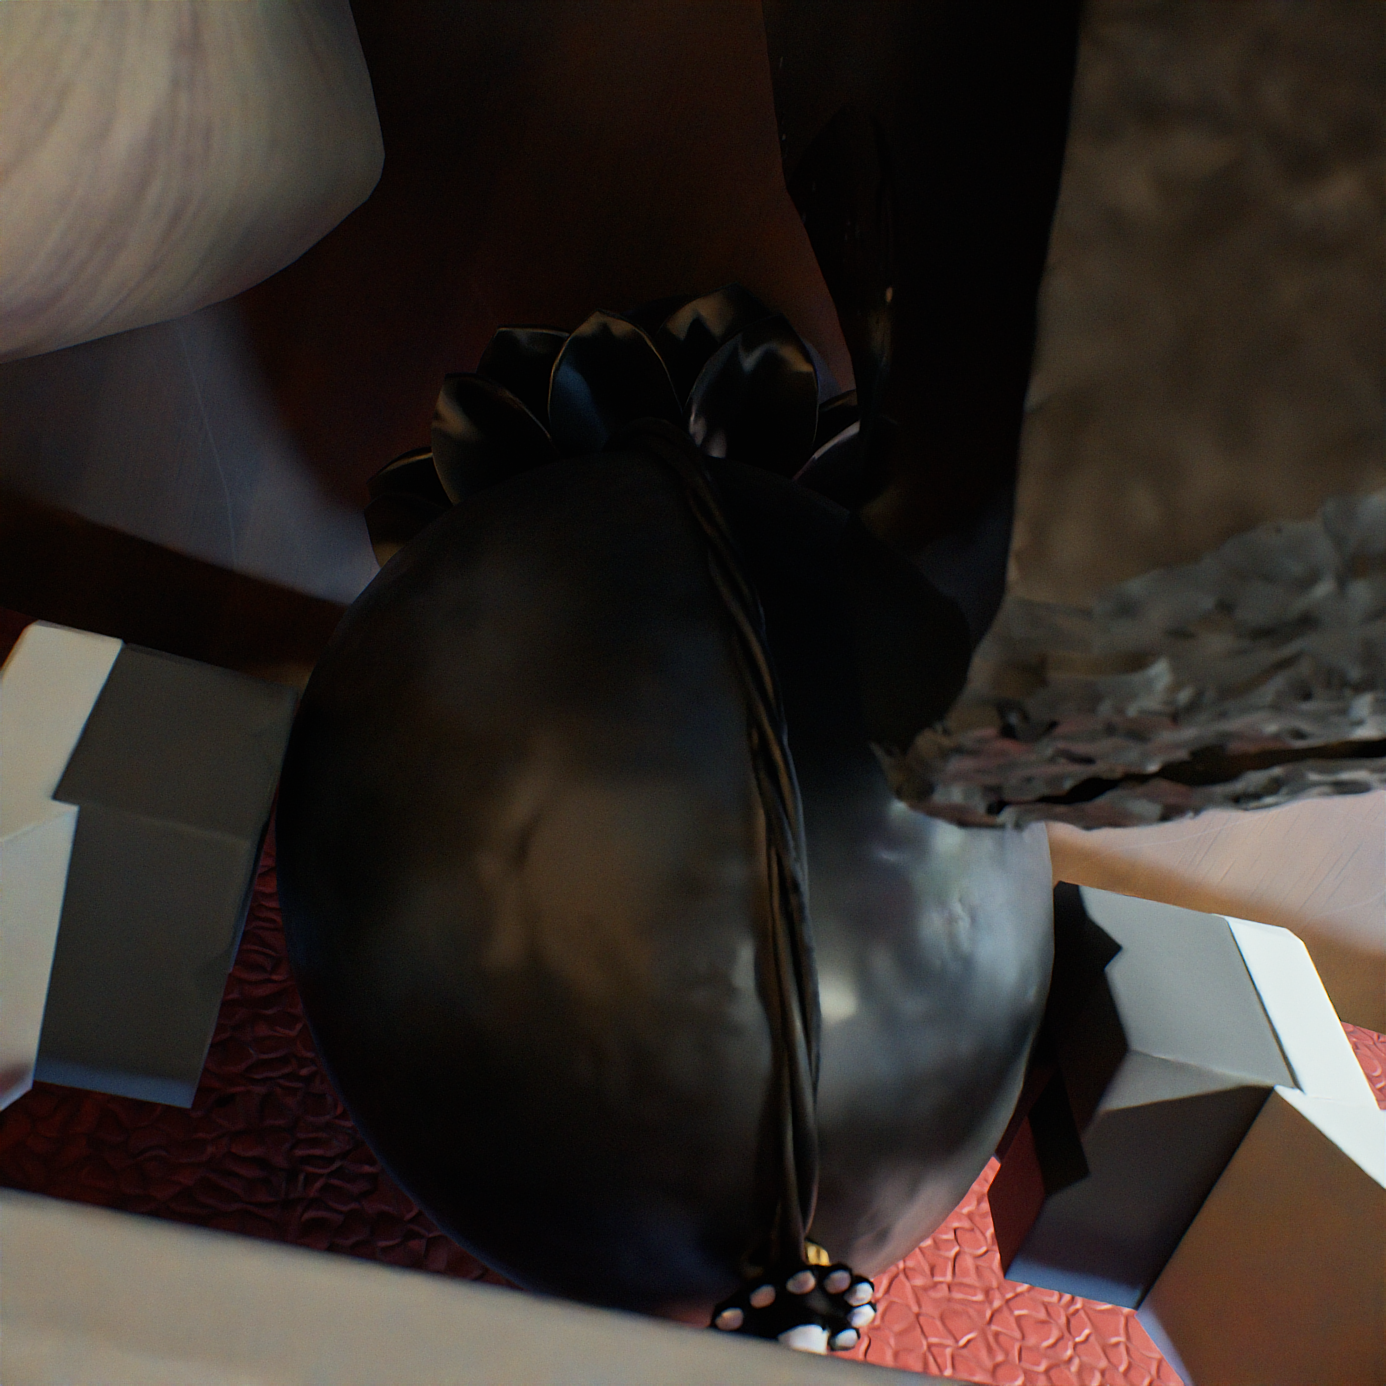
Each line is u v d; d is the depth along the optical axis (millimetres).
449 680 97
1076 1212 105
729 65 142
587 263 152
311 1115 125
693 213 149
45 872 89
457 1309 61
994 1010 95
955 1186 98
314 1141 124
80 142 98
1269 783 66
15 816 87
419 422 161
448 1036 92
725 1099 88
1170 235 57
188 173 103
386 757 97
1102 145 59
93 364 160
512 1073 90
